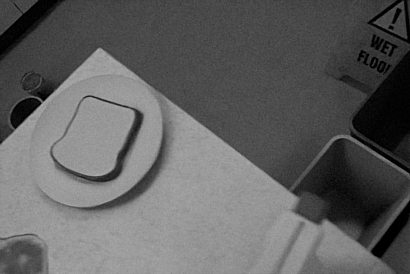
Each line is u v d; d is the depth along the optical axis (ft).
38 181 1.786
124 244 1.648
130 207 1.708
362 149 3.036
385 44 3.694
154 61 5.061
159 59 5.056
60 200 1.724
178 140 1.787
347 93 4.318
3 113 5.259
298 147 4.194
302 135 4.238
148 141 1.771
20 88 5.370
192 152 1.748
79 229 1.719
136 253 1.622
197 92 4.737
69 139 1.844
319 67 4.517
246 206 1.601
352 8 3.712
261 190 1.614
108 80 1.937
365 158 3.105
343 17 4.713
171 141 1.793
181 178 1.711
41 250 1.716
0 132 4.889
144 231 1.652
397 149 3.954
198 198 1.658
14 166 1.924
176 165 1.740
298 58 4.623
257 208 1.588
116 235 1.672
